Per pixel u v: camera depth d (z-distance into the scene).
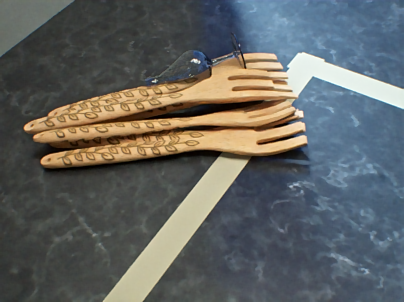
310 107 0.740
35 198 0.665
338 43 0.822
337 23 0.852
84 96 0.774
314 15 0.868
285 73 0.764
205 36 0.847
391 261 0.590
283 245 0.608
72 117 0.703
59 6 0.975
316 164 0.678
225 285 0.581
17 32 0.925
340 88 0.761
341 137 0.704
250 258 0.600
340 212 0.632
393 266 0.586
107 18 0.887
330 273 0.584
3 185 0.680
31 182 0.681
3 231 0.637
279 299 0.568
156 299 0.574
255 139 0.687
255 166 0.681
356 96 0.750
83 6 0.911
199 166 0.685
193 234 0.623
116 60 0.820
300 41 0.829
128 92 0.748
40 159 0.704
